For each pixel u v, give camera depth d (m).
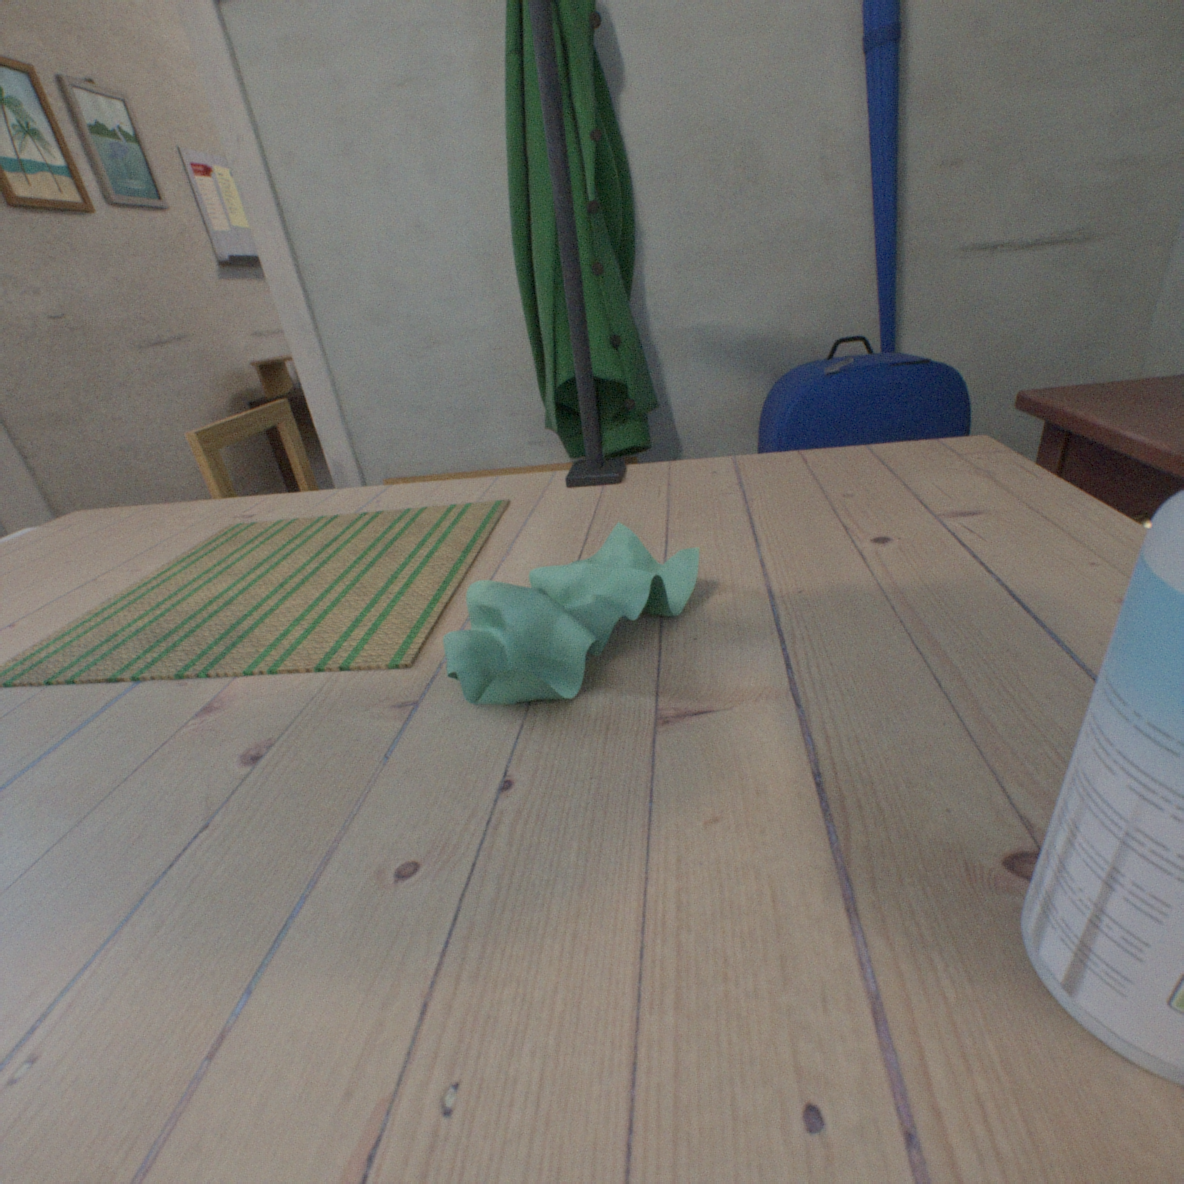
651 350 1.133
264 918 0.234
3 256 1.580
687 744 0.288
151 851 0.272
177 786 0.308
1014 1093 0.159
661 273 1.070
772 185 0.990
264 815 0.282
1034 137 0.922
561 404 1.103
